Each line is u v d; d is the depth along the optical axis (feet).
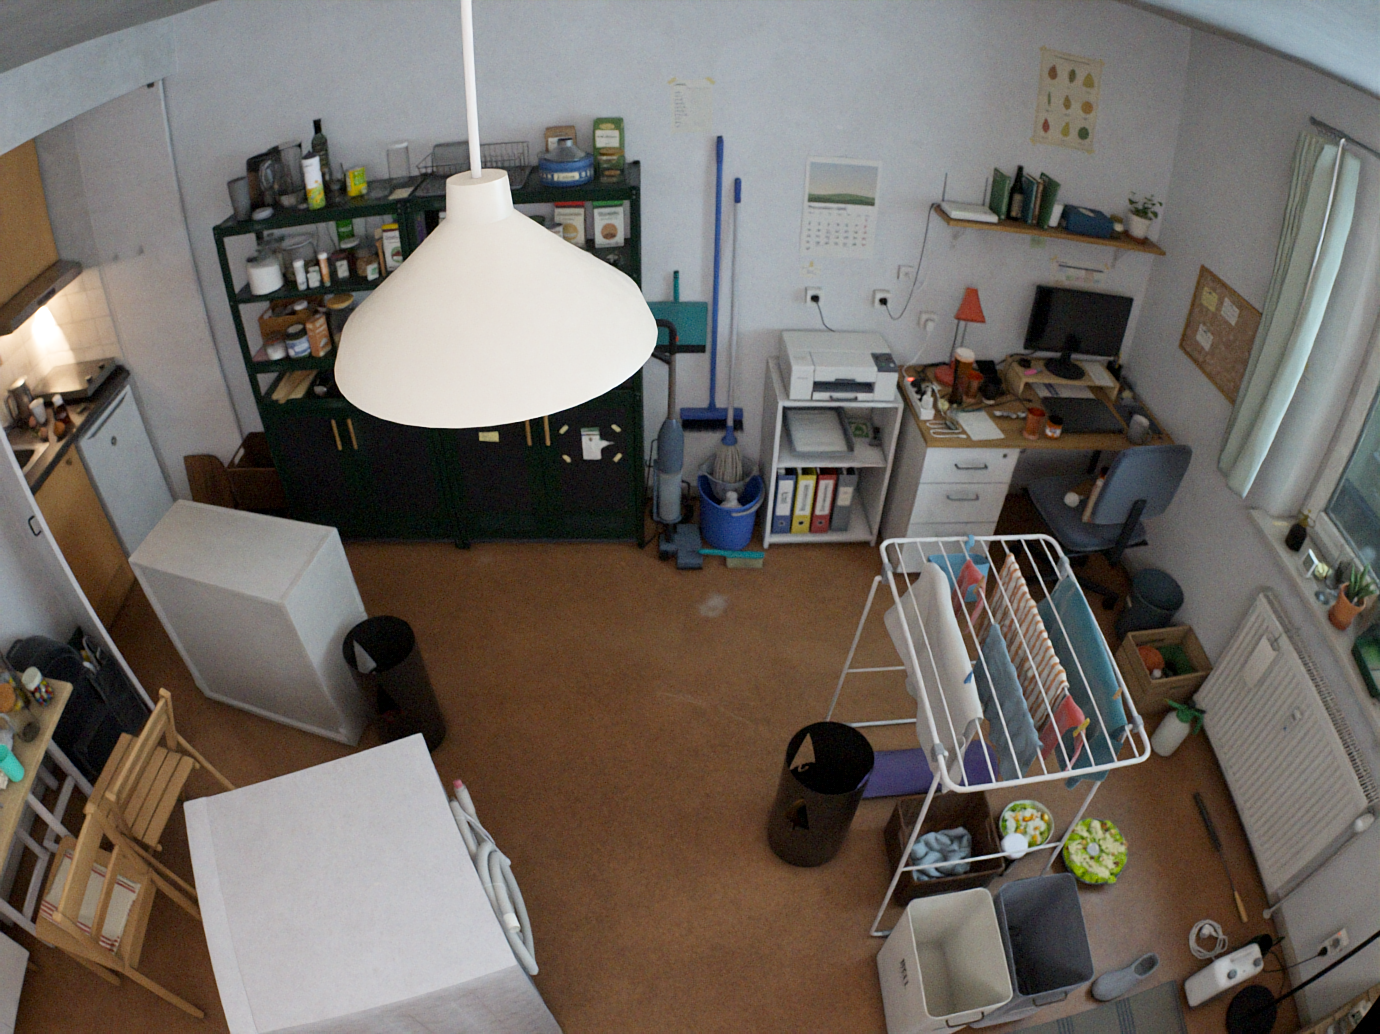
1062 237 8.828
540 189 8.099
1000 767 5.685
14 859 6.131
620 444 10.184
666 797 8.180
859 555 11.233
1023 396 10.169
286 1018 3.555
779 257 9.859
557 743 8.720
